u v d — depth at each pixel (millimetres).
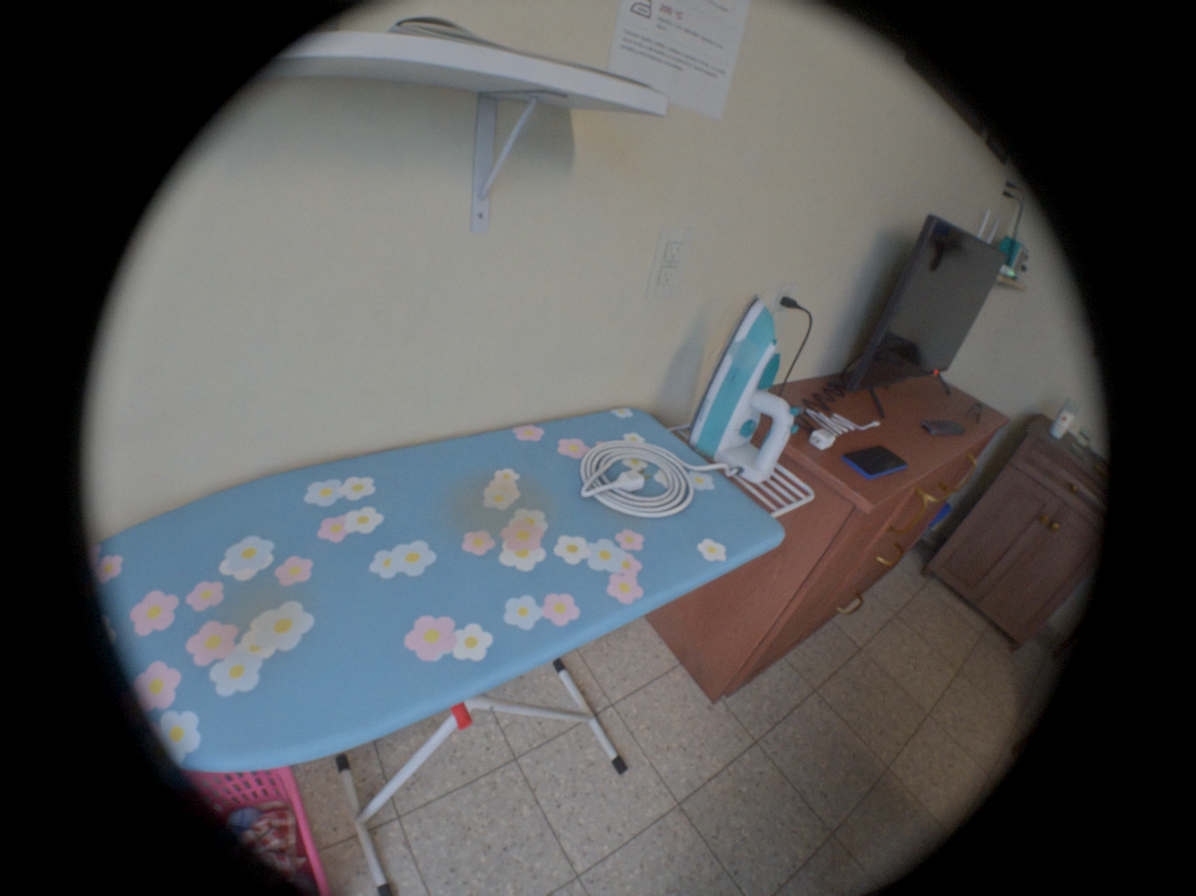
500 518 533
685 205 678
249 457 536
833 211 876
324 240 451
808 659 1444
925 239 845
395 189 460
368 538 474
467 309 590
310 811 872
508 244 568
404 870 826
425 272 532
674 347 856
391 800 935
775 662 1322
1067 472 1318
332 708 330
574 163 550
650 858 931
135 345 392
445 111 439
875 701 1344
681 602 1298
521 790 1010
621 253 669
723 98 597
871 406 1144
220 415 488
